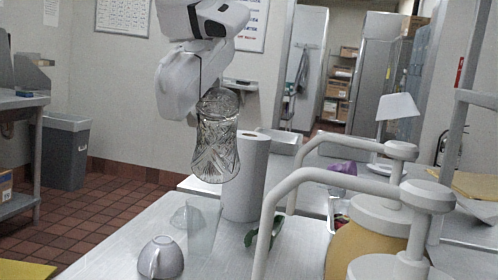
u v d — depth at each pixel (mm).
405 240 555
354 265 405
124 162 4296
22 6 3504
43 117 3607
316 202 1436
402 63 5311
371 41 5346
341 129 9636
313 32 7734
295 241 1104
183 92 600
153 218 1128
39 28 3742
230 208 1177
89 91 4255
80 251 2746
